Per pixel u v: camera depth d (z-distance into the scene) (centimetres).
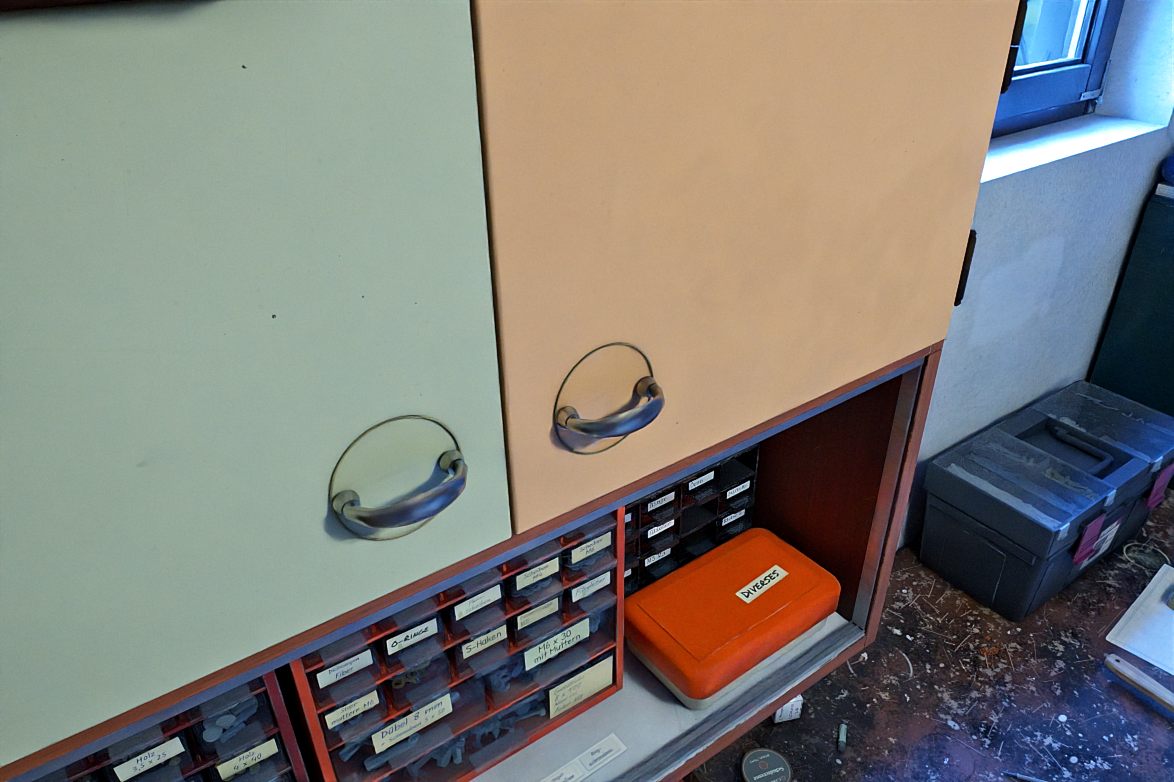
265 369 31.5
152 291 27.9
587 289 39.5
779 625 73.1
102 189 25.8
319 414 33.7
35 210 24.9
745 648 70.9
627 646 78.7
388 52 29.4
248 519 33.7
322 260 31.1
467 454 39.2
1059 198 137.8
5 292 25.3
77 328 27.0
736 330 47.4
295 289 30.9
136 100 25.4
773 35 39.9
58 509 29.0
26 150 24.2
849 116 45.6
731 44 38.5
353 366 33.7
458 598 57.0
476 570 44.3
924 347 61.4
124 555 31.1
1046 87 144.2
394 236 32.4
